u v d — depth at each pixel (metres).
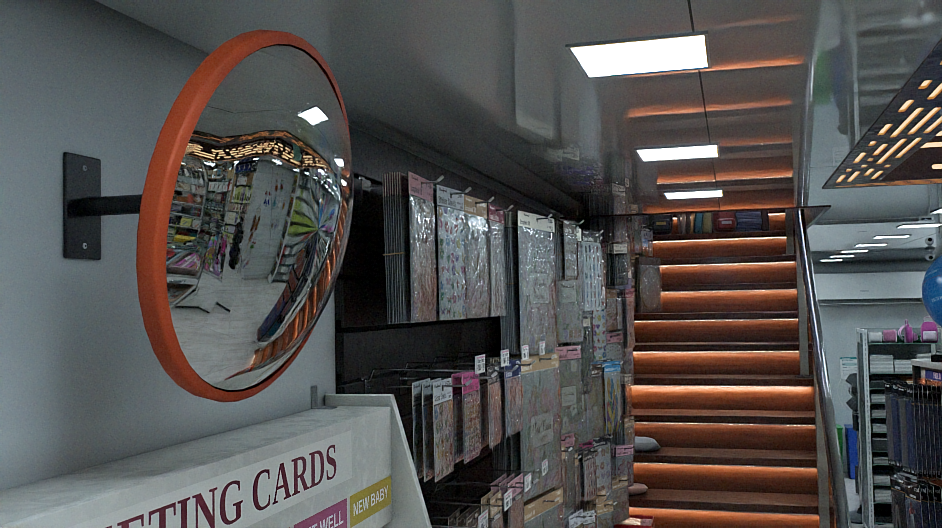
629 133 2.035
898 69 1.505
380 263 1.914
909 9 1.190
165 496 0.986
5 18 0.960
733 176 2.782
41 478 0.990
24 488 0.940
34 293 0.988
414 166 2.139
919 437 2.917
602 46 1.327
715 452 4.397
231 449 1.174
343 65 1.415
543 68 1.455
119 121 1.135
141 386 1.161
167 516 0.988
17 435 0.959
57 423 1.016
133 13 1.148
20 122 0.976
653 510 4.165
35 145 0.996
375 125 1.890
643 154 2.314
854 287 9.620
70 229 1.038
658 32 1.272
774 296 5.281
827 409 3.545
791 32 1.284
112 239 1.115
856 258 8.931
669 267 5.660
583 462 3.374
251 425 1.410
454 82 1.536
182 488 1.016
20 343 0.967
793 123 1.954
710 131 2.029
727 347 4.900
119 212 1.041
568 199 3.321
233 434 1.313
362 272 1.819
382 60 1.390
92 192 1.075
